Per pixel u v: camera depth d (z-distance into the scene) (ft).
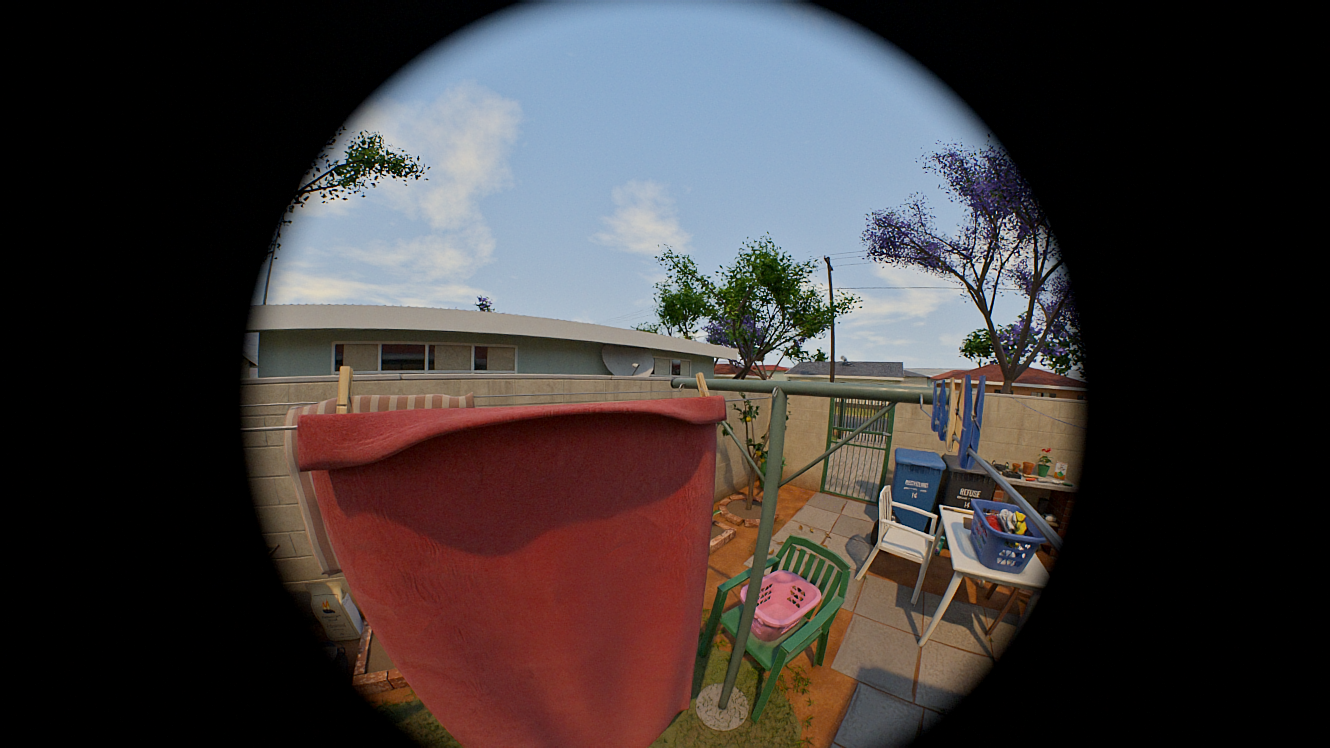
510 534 0.968
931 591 4.473
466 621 0.793
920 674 2.462
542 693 1.036
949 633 3.021
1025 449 5.174
